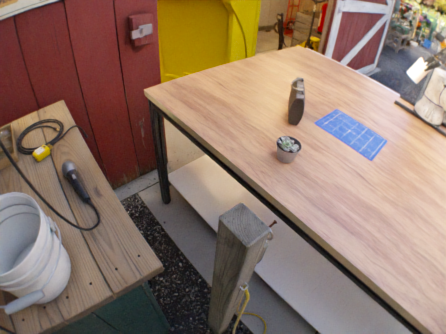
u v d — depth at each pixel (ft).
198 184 5.465
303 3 15.359
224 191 5.362
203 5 6.040
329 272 4.092
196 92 4.057
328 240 2.263
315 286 3.912
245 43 7.164
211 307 3.105
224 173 5.725
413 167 3.052
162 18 6.776
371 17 9.487
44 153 2.679
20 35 2.959
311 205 2.561
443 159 3.231
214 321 3.428
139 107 5.305
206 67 7.250
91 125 4.776
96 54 4.033
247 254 1.629
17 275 1.217
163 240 5.308
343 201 2.606
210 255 5.104
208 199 5.196
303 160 3.042
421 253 2.096
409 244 2.187
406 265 2.017
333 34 8.089
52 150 2.817
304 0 15.178
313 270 4.132
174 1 6.275
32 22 2.977
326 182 2.798
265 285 4.661
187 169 5.760
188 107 3.734
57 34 3.369
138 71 4.792
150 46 4.631
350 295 3.750
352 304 3.627
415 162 3.132
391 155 3.209
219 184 5.492
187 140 7.641
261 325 4.080
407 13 28.014
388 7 10.007
